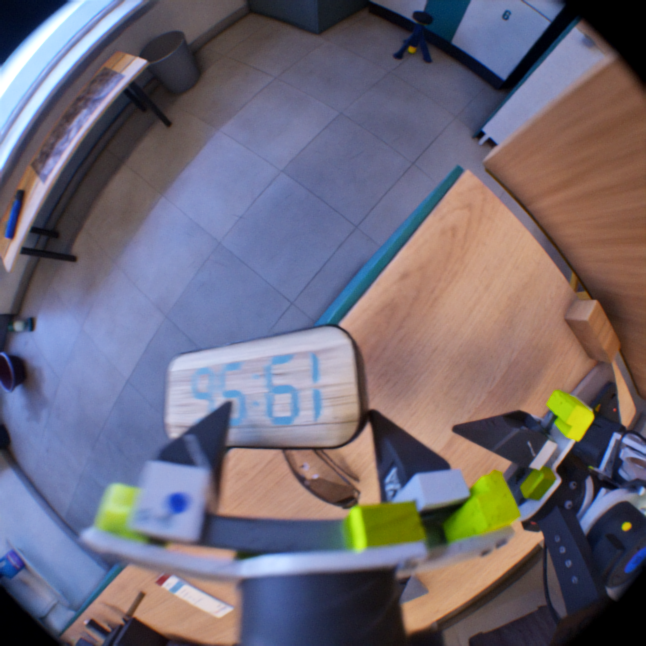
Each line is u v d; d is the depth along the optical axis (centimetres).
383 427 14.4
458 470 10.2
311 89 116.2
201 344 127.3
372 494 34.0
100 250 126.0
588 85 8.9
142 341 128.5
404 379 32.7
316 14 95.6
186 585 36.0
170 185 122.3
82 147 108.2
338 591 5.3
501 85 105.7
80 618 44.0
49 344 131.6
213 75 116.6
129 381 130.4
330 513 34.4
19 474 138.6
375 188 119.5
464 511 8.9
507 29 66.7
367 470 33.7
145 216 123.9
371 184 119.4
